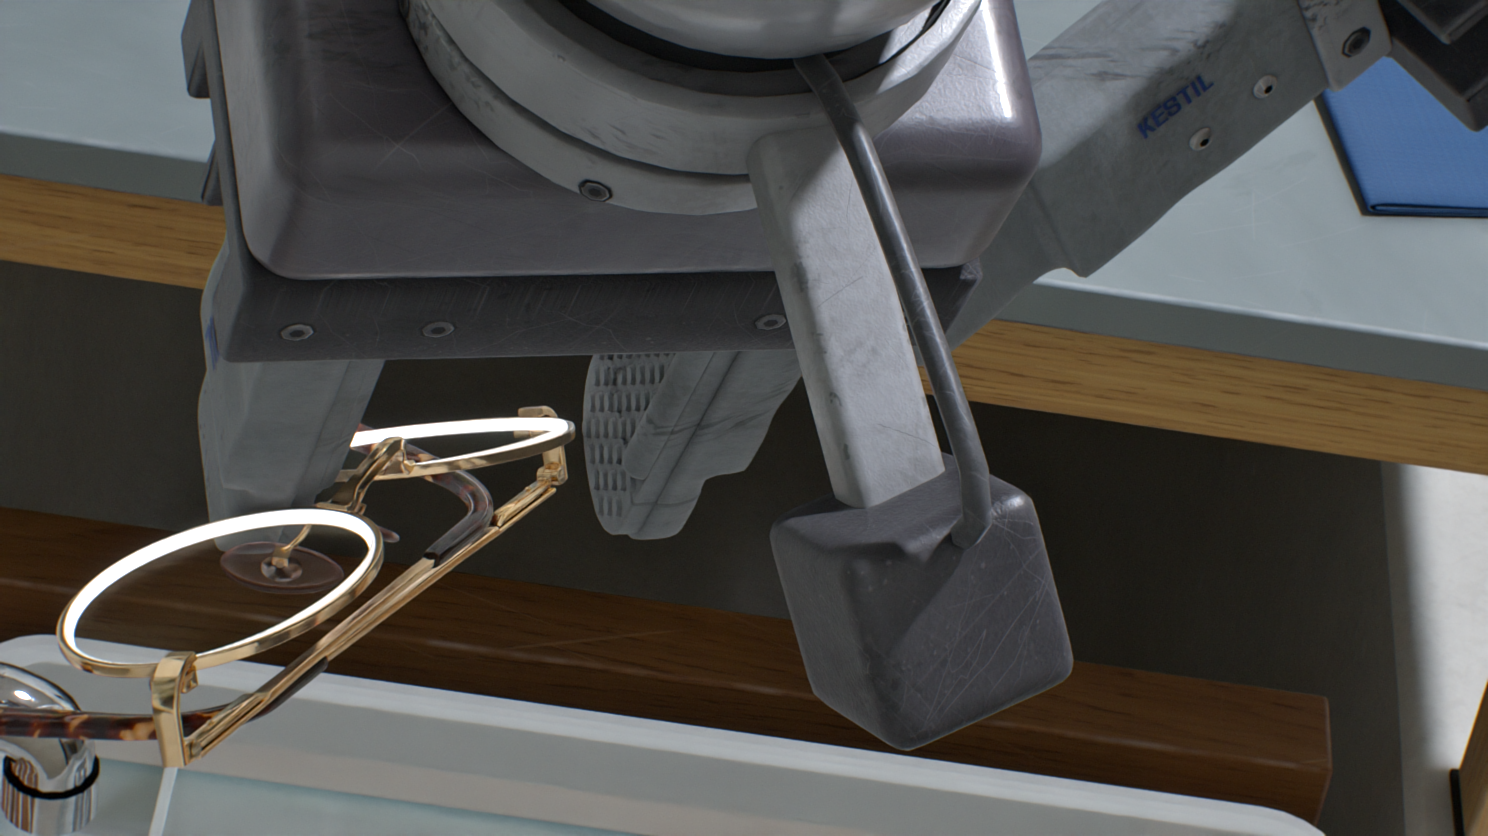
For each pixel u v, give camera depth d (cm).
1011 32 54.6
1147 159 61.2
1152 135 60.9
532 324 55.5
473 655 147.0
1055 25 145.5
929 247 55.2
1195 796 148.9
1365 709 160.4
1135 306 135.0
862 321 49.7
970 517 47.8
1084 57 60.5
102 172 134.3
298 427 59.3
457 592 148.9
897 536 48.3
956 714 48.8
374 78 51.8
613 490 64.3
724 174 51.4
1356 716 161.6
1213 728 148.6
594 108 49.7
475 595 148.9
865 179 48.6
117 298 221.7
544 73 49.6
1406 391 137.6
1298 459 181.3
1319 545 173.9
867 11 47.8
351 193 51.7
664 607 149.7
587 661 147.1
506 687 147.8
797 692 147.3
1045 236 61.5
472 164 51.9
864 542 48.4
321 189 51.5
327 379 58.1
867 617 48.1
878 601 48.1
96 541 148.5
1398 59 63.1
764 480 229.1
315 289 53.8
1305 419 138.5
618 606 149.4
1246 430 138.9
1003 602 48.7
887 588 48.1
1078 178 60.5
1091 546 220.1
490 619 148.1
